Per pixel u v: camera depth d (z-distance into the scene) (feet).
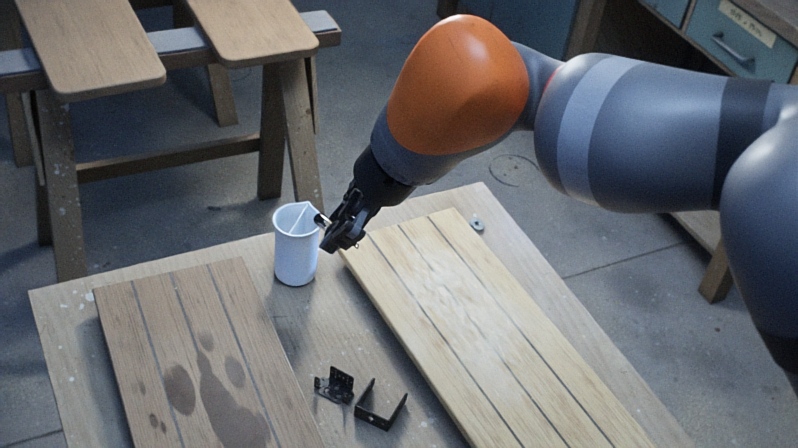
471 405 4.366
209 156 8.382
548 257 9.016
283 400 4.273
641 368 8.072
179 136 9.819
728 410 7.824
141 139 9.712
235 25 6.877
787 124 2.254
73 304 4.734
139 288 4.695
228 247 5.164
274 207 9.135
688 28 8.218
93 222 8.704
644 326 8.457
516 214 9.451
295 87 7.273
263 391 4.299
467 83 2.930
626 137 2.527
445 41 2.964
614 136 2.541
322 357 4.648
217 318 4.601
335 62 11.228
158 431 4.077
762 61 7.546
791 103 2.432
